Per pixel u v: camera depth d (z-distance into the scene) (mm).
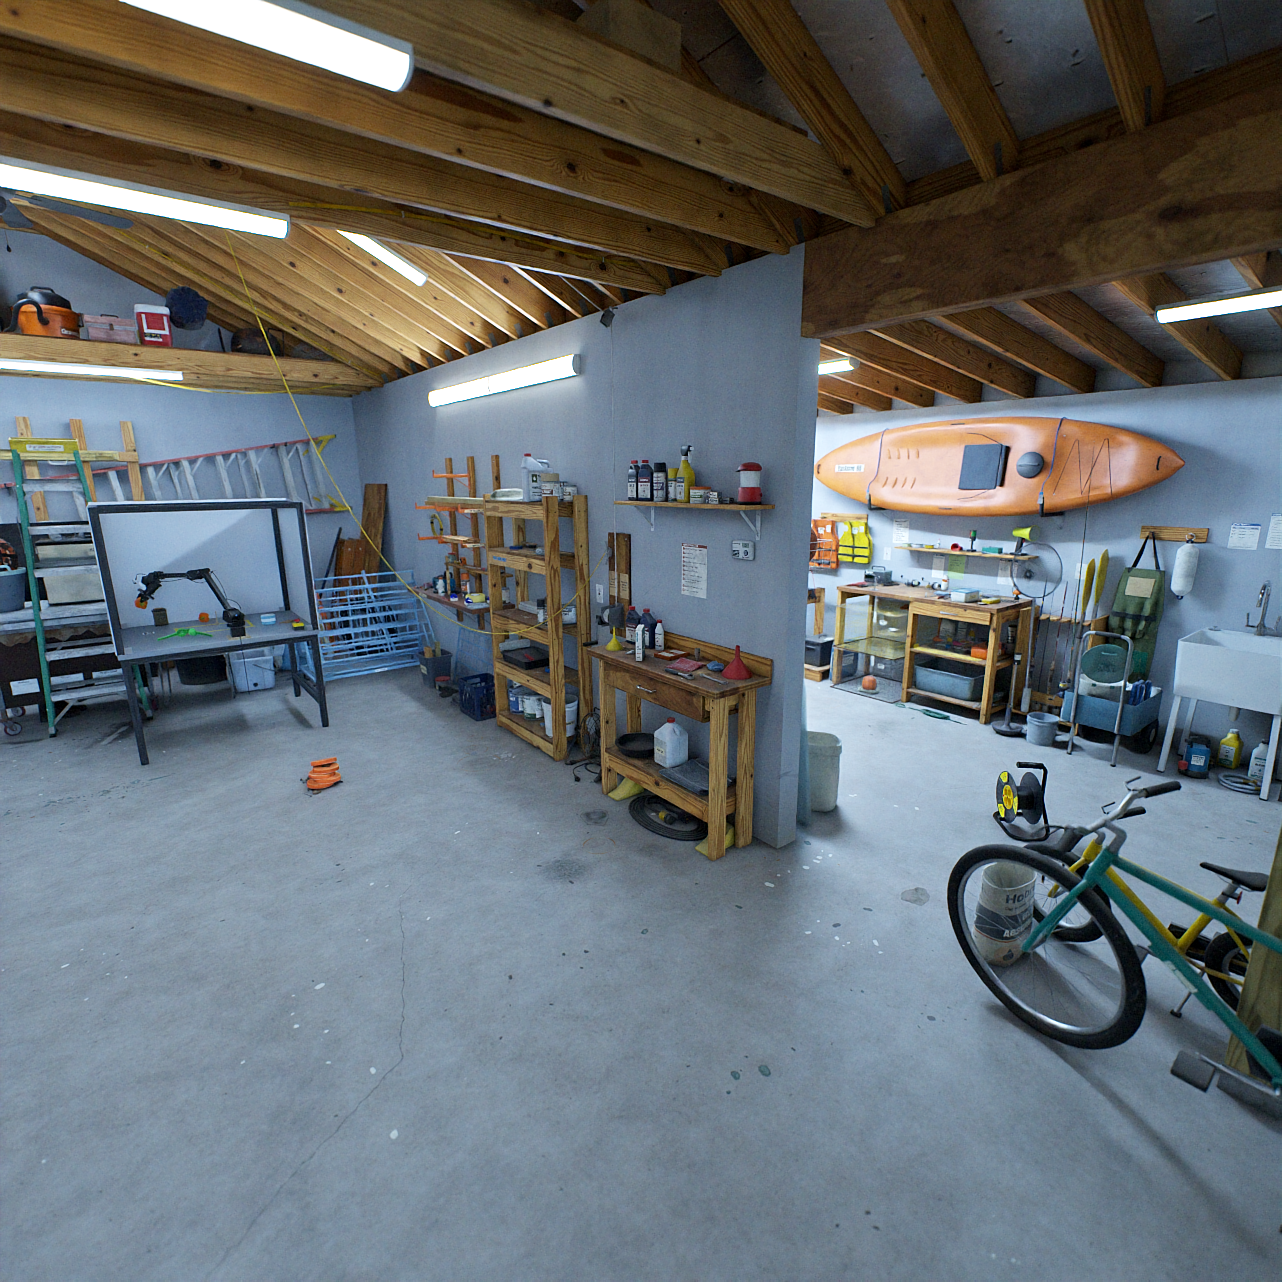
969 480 5290
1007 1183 1820
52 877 3260
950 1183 1821
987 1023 2351
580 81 1744
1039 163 2098
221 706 5708
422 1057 2230
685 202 2489
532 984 2548
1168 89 1937
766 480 3143
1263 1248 1663
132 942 2797
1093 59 1934
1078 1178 1831
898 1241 1684
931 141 2358
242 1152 1919
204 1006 2453
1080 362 4661
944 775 4294
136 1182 1840
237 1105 2064
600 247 2763
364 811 3885
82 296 6222
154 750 4787
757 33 2011
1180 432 4418
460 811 3876
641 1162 1883
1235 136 1747
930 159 2429
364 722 5307
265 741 4936
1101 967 2614
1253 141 1723
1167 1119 1997
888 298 2547
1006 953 2591
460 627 6238
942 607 5255
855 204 2459
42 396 6181
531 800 4002
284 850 3482
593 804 3947
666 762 3697
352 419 7814
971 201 2267
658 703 3466
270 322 6185
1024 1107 2038
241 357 6109
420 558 6821
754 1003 2448
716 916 2934
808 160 2279
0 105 1688
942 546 5799
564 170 2183
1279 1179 1825
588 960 2672
